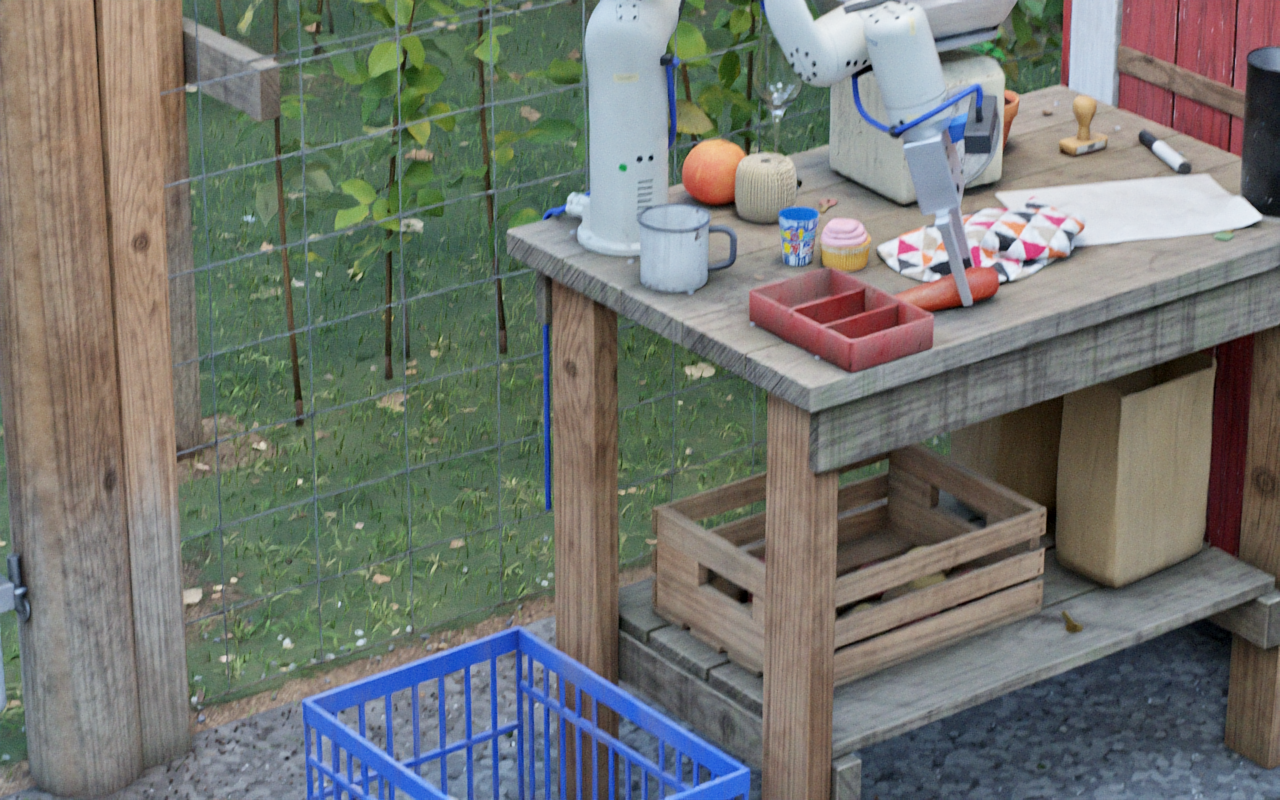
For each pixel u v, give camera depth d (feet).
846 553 16.357
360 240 22.367
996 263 14.856
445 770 15.884
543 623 17.908
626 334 21.059
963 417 14.548
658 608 15.891
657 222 14.872
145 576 16.291
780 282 14.500
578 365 15.418
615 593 15.817
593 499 15.578
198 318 21.295
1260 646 16.226
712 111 20.946
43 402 15.636
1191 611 15.921
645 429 19.900
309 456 19.606
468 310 21.383
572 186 23.048
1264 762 16.578
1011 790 16.441
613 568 15.763
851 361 14.004
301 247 22.271
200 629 17.855
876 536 16.507
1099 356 14.896
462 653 15.721
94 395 15.708
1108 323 14.864
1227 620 16.363
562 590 15.953
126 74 15.362
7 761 16.671
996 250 14.902
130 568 16.231
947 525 16.194
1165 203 15.613
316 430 19.879
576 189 23.121
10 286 15.473
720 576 15.794
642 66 14.802
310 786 15.456
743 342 14.298
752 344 14.281
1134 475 15.869
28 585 16.048
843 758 14.917
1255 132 15.335
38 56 15.026
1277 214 15.412
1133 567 16.061
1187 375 15.892
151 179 15.612
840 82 15.719
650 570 18.414
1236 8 16.217
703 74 25.064
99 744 16.315
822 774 14.844
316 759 15.353
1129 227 15.325
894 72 14.154
